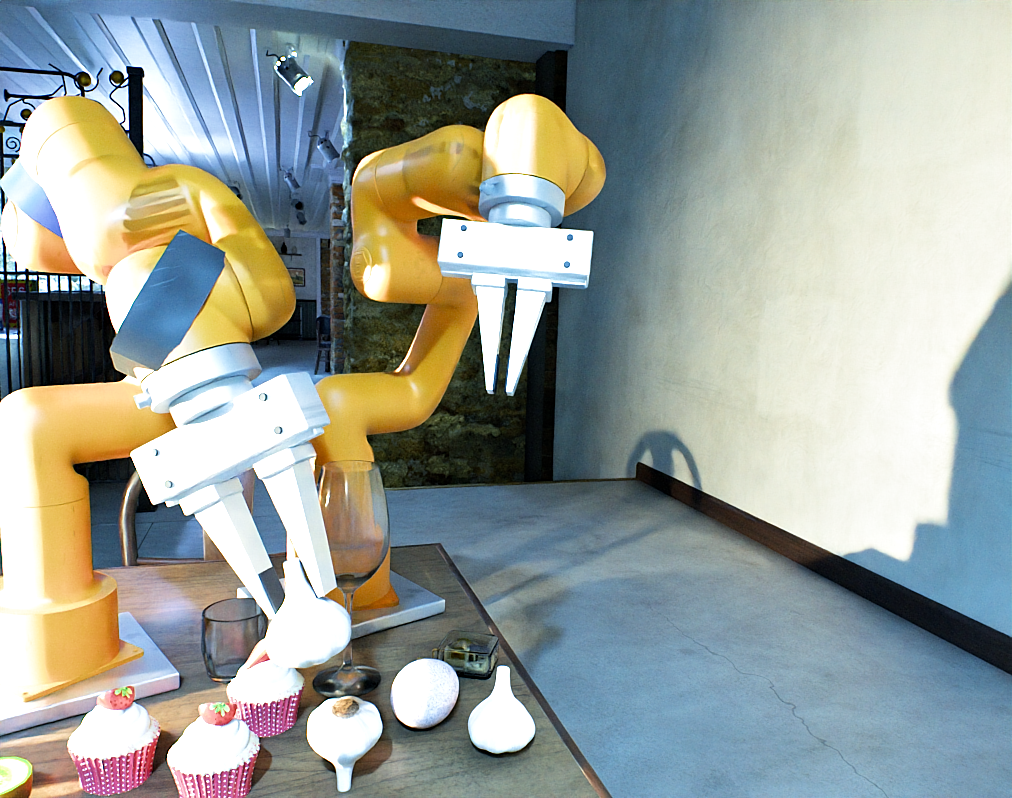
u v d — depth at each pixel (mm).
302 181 10809
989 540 1762
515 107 684
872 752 1381
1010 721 1490
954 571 1858
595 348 3973
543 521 2759
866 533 2143
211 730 613
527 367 4811
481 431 4768
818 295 2327
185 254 537
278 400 528
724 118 2814
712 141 2893
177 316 524
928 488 1935
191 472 548
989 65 1744
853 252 2184
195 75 5726
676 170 3155
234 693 710
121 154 611
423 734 724
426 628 952
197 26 4576
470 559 2338
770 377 2554
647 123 3403
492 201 683
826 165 2290
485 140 706
